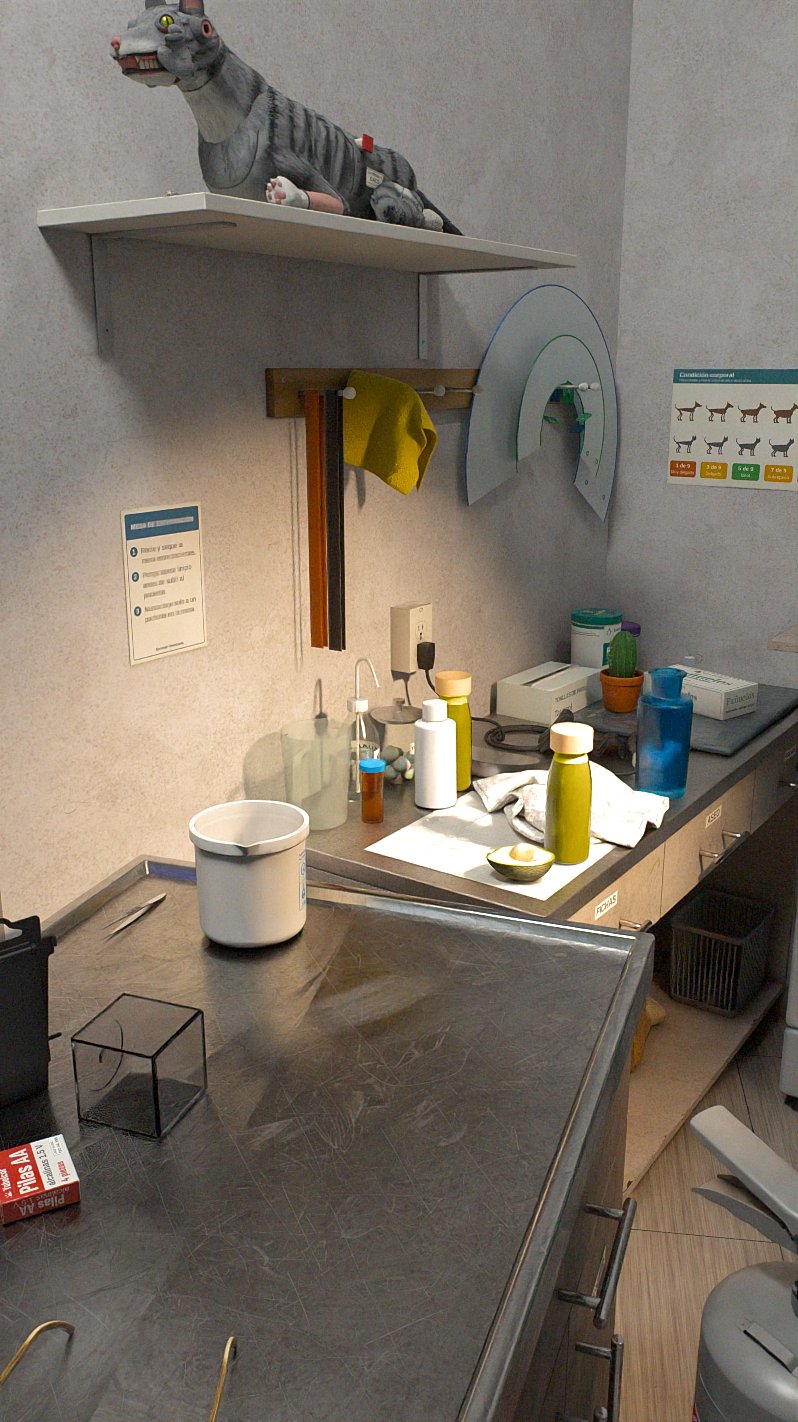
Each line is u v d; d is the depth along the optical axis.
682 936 2.699
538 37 2.178
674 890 1.950
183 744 1.700
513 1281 0.778
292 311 1.745
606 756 2.148
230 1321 0.762
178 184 1.527
